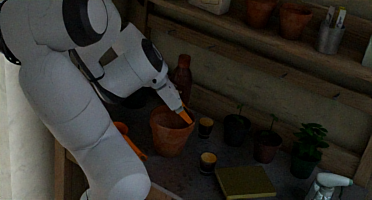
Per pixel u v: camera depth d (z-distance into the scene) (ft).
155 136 4.918
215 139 5.417
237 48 5.261
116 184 3.090
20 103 5.018
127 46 4.026
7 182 5.430
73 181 6.475
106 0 3.235
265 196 4.655
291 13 4.401
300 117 5.311
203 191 4.673
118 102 4.070
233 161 5.128
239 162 5.128
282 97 5.334
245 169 4.889
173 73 5.466
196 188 4.696
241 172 4.842
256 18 4.634
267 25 4.814
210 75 5.731
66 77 2.758
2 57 4.603
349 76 4.844
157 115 5.074
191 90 5.823
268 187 4.703
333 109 5.070
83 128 2.948
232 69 5.538
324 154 5.200
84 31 2.688
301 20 4.416
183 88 5.450
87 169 3.293
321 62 4.350
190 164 4.989
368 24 4.445
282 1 4.796
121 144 3.337
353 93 4.764
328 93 4.903
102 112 3.056
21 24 2.740
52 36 2.726
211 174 4.901
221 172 4.804
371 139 4.805
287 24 4.485
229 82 5.627
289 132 5.326
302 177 5.011
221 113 5.718
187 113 4.882
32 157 5.532
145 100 5.722
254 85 5.465
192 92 5.827
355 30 4.528
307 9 4.577
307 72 4.974
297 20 4.413
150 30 5.914
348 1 4.571
